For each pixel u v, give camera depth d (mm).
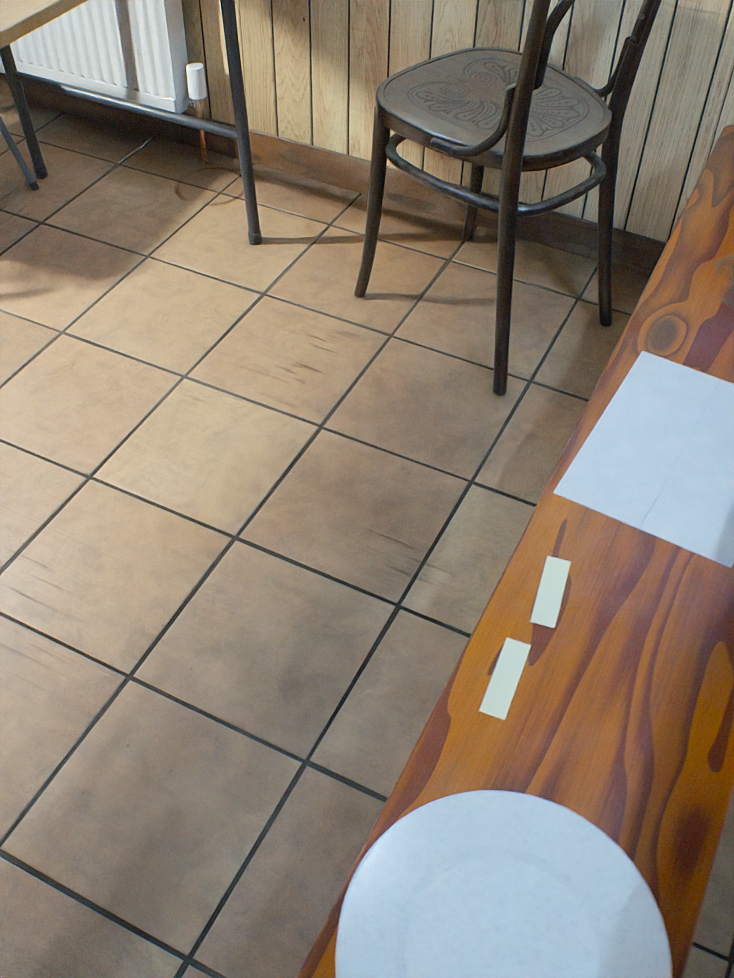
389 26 2090
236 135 2046
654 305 1368
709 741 917
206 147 2536
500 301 1799
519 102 1532
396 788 881
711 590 1036
